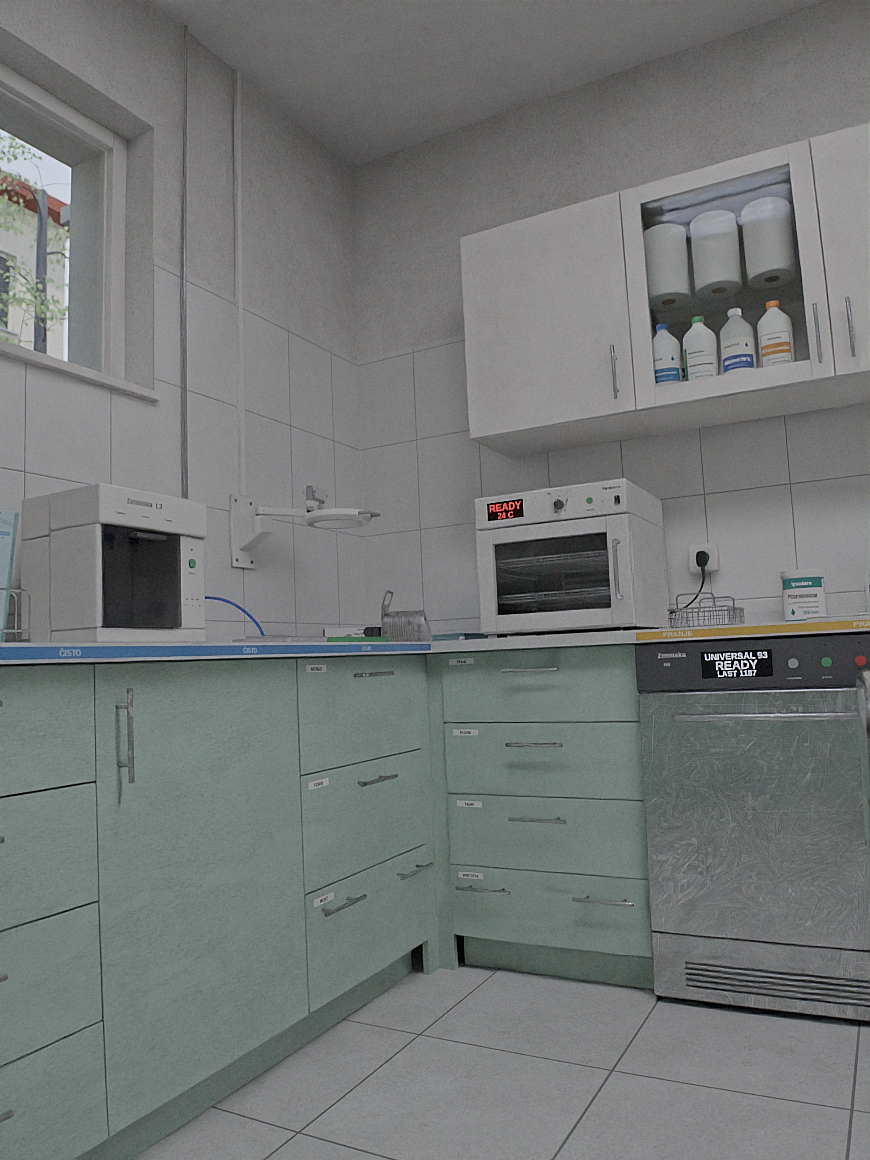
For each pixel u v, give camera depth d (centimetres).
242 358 260.1
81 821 132.5
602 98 281.1
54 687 130.2
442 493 301.5
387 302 318.1
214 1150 144.1
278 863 173.9
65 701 131.8
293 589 276.8
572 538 264.7
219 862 158.9
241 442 256.8
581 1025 189.7
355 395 319.3
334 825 191.9
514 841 221.1
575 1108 153.8
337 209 319.2
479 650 227.3
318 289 303.9
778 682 189.4
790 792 186.8
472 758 228.3
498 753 224.8
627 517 219.1
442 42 262.0
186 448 235.6
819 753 184.4
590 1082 163.3
